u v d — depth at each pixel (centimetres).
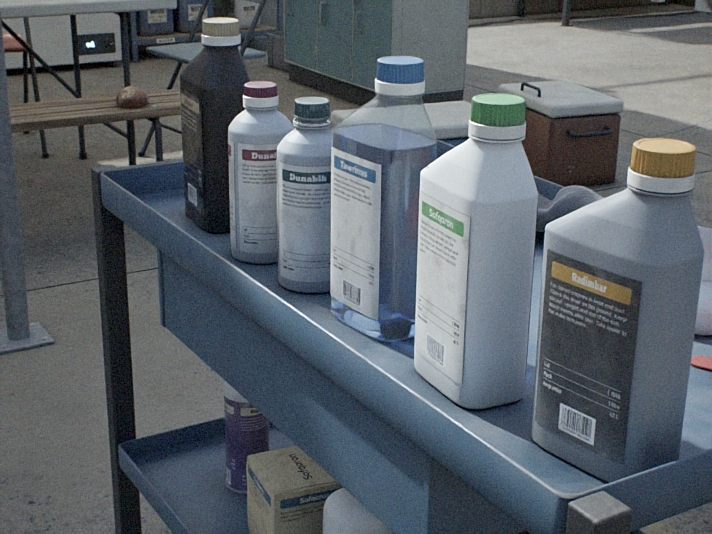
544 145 456.2
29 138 526.4
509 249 86.3
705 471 77.1
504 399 90.8
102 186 139.0
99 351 307.6
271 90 116.9
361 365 90.4
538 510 73.3
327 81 628.8
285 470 131.5
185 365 300.1
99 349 308.8
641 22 906.6
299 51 644.3
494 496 77.4
